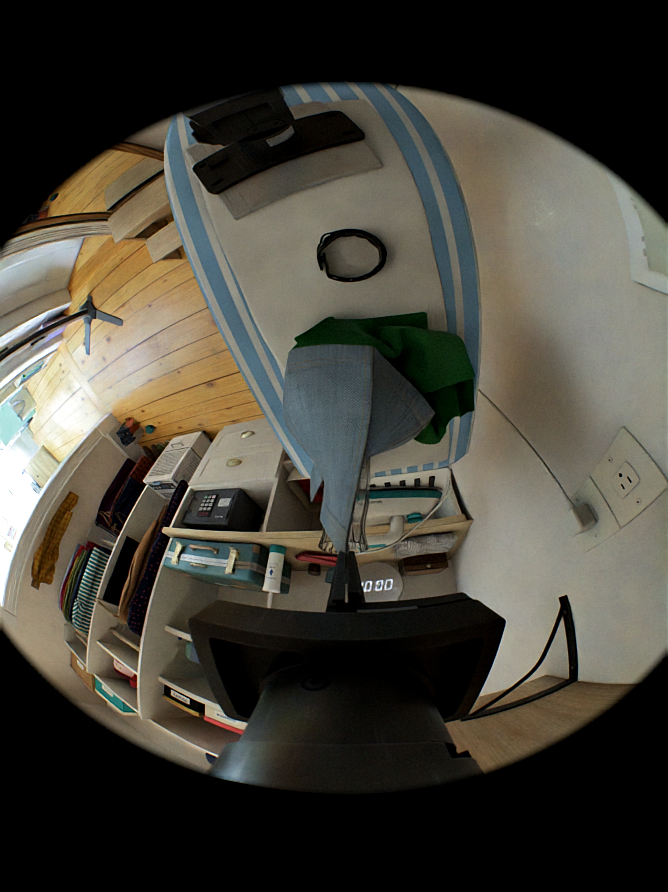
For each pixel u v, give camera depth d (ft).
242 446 4.105
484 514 1.829
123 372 3.817
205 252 0.625
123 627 2.040
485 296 1.069
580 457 0.660
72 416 4.643
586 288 0.381
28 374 2.347
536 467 1.008
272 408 1.232
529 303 0.728
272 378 1.099
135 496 4.205
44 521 2.097
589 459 0.605
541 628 0.698
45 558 1.708
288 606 3.127
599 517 0.514
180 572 2.572
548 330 0.684
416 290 0.780
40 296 1.239
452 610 0.193
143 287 2.583
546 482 0.919
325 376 0.700
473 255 0.639
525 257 0.583
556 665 0.395
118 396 4.276
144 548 2.601
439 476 1.740
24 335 1.470
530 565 1.012
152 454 5.751
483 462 1.770
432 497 1.748
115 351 3.412
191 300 2.962
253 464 3.669
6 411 2.635
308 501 4.107
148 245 1.646
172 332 3.343
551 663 0.442
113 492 4.299
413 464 1.549
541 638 0.653
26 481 4.385
